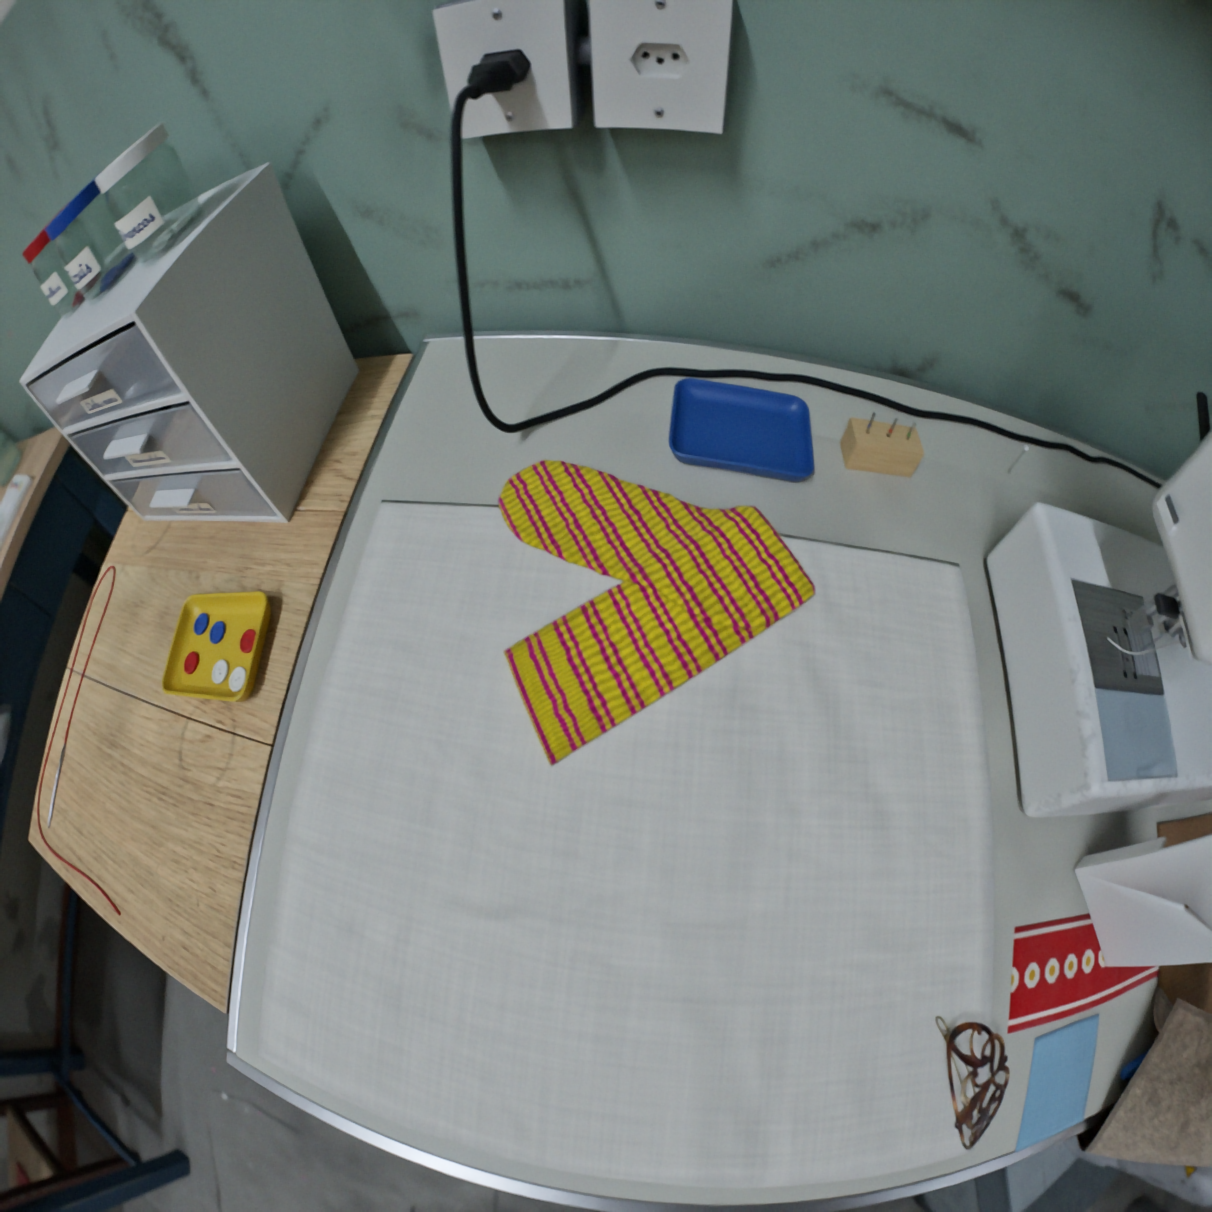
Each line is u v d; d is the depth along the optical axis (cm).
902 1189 16.8
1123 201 18.8
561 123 24.6
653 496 33.1
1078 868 22.2
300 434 36.7
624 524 32.1
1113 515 33.3
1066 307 28.9
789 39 20.4
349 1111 19.5
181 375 22.9
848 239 31.5
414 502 34.2
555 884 24.5
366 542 33.2
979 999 20.5
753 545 30.8
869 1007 21.2
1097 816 23.8
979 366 37.3
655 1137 19.3
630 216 33.4
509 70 19.9
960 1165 16.7
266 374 31.1
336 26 19.4
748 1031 21.3
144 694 31.1
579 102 24.7
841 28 18.8
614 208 33.0
